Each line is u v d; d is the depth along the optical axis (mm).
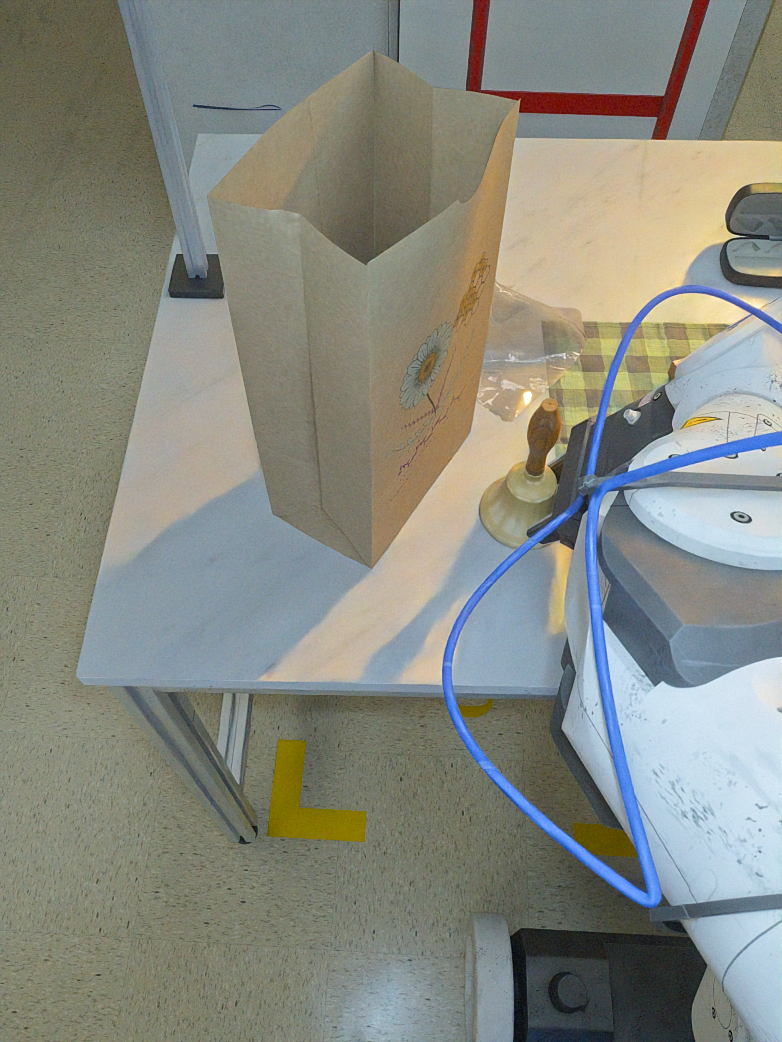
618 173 1040
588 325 904
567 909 1309
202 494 790
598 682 289
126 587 739
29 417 1818
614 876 260
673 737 259
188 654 706
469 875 1334
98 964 1268
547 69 1569
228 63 1638
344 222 643
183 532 768
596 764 290
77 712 1474
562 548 760
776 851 225
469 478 800
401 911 1307
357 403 559
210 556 755
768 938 219
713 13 1469
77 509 1695
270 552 757
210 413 841
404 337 535
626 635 288
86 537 1660
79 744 1444
